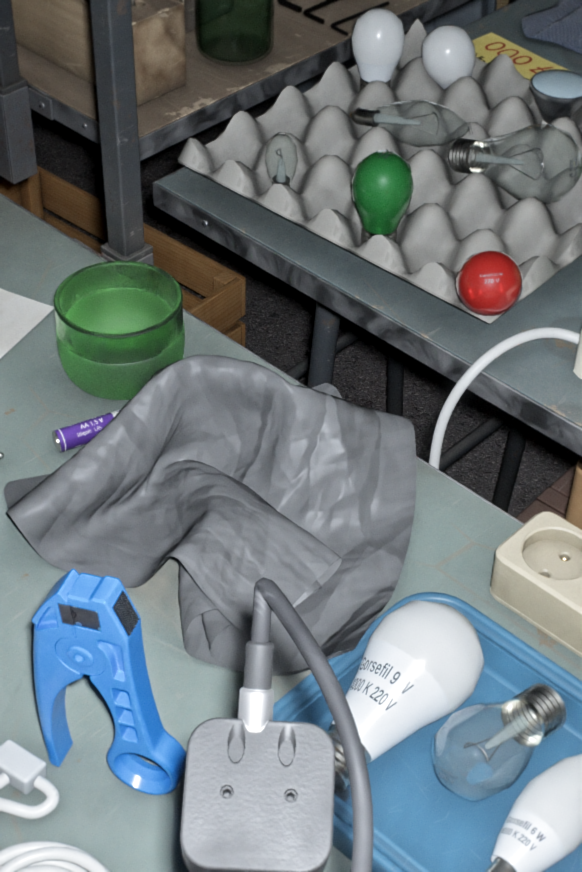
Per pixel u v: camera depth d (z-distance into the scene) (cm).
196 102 124.7
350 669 74.6
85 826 69.5
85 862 65.5
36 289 102.1
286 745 45.3
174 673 76.6
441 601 78.3
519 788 71.5
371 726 70.2
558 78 115.3
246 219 109.4
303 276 105.2
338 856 68.6
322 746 45.1
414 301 102.1
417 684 70.7
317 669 42.9
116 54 93.8
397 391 188.8
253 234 107.9
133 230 103.5
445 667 70.9
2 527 84.4
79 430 88.9
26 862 65.6
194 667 77.0
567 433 93.4
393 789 71.3
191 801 44.2
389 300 102.1
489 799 71.0
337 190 108.4
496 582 80.3
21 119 127.5
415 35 125.8
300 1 140.0
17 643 77.9
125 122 97.5
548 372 96.4
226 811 44.1
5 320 99.1
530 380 95.8
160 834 69.3
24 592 80.7
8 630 78.6
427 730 74.0
